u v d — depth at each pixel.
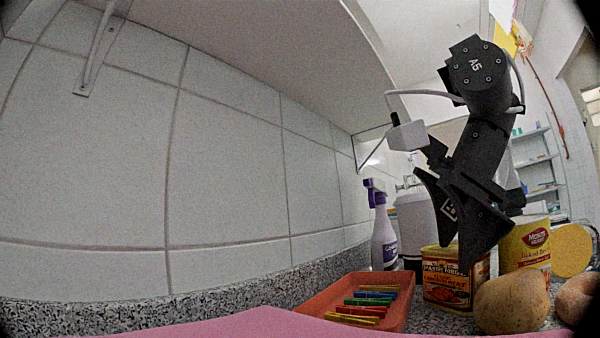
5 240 0.060
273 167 0.342
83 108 0.141
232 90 0.308
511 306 0.084
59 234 0.106
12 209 0.072
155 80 0.211
